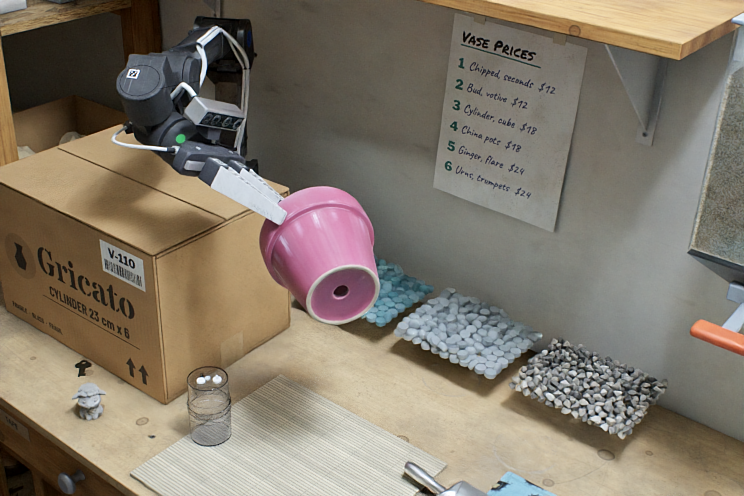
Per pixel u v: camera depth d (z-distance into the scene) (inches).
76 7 64.97
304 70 63.59
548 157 53.74
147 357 52.89
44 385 54.85
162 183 56.31
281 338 59.94
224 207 53.81
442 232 61.14
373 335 60.59
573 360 55.09
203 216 52.75
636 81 45.98
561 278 56.57
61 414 52.63
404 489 48.16
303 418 52.82
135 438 51.11
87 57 78.61
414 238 62.87
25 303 59.54
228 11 66.11
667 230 51.01
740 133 38.43
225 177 44.69
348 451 50.54
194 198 54.69
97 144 61.12
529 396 55.57
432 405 54.53
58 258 54.92
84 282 54.10
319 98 63.66
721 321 50.94
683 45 37.15
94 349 56.25
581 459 50.87
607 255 53.97
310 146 65.87
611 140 51.17
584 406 51.90
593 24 39.09
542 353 55.35
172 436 51.37
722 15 41.05
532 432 52.71
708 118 47.32
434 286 63.31
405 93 58.90
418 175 60.66
